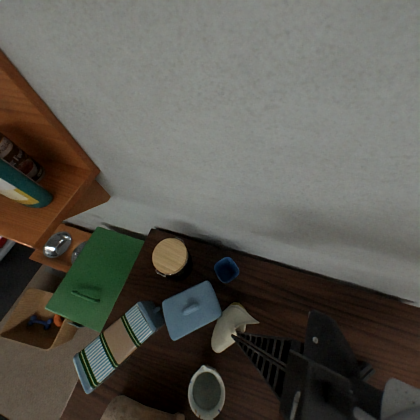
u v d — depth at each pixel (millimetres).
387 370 467
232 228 497
